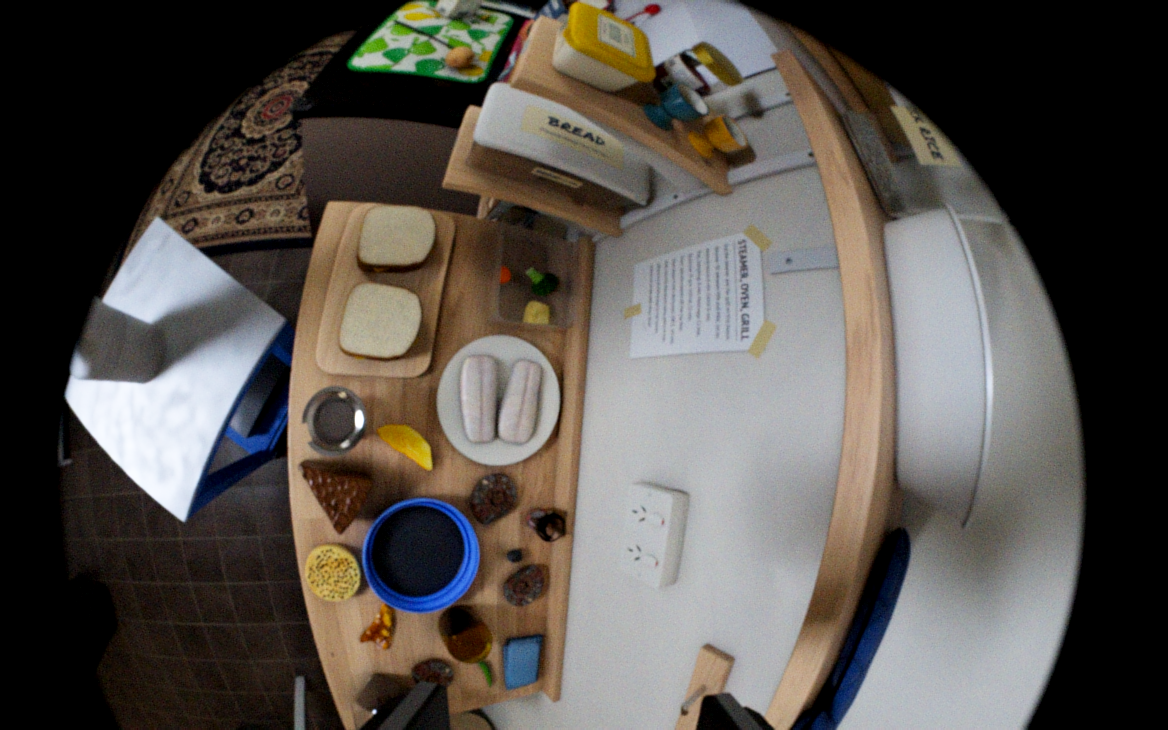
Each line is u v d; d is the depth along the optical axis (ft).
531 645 2.190
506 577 2.069
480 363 1.671
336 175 1.502
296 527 1.395
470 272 1.608
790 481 1.030
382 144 1.316
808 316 0.906
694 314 1.290
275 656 3.561
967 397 0.277
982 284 0.363
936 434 0.350
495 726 3.646
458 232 1.513
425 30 0.723
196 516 2.778
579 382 1.910
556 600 2.158
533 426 1.899
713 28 0.605
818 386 0.918
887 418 0.386
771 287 0.998
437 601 1.806
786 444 1.036
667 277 1.380
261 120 1.532
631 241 1.546
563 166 1.074
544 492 2.098
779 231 0.913
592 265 1.801
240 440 2.577
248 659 3.303
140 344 0.599
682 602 1.427
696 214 1.196
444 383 1.626
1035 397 0.294
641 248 1.496
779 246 0.931
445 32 0.803
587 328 1.869
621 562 1.577
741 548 1.195
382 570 1.662
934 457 0.367
